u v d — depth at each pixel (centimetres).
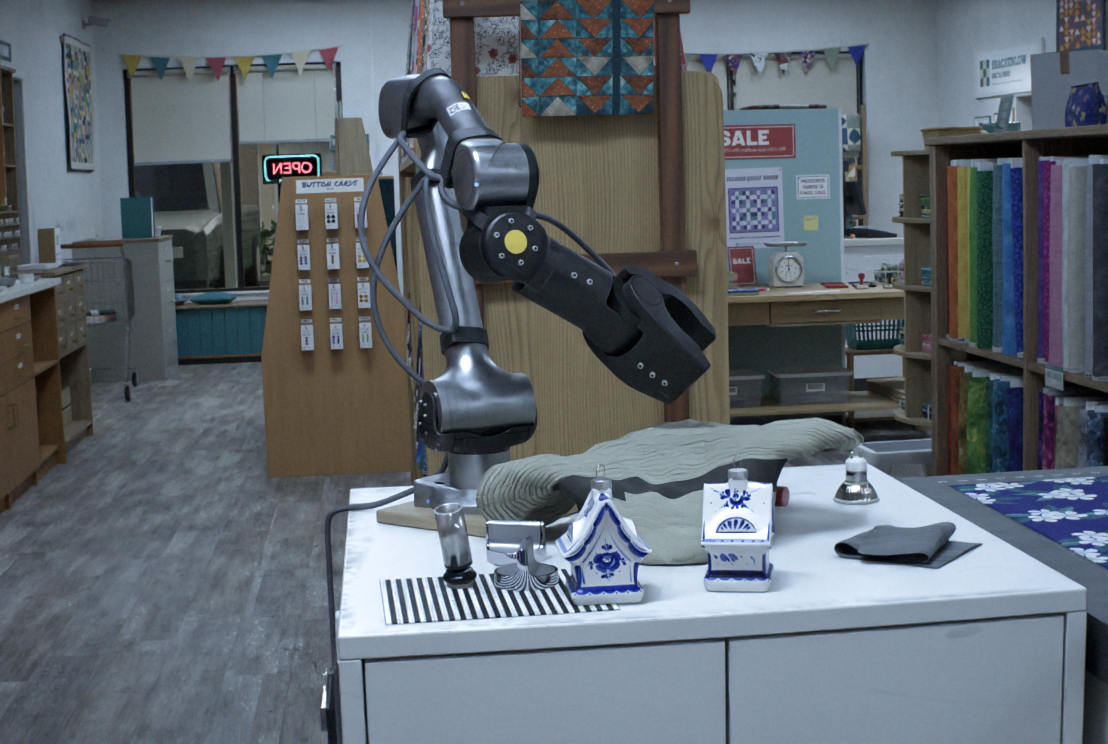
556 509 162.3
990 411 490.1
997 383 477.3
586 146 312.3
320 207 719.1
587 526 131.9
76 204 1134.0
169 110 1245.8
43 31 1030.9
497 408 166.4
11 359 677.6
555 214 313.2
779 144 795.2
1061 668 133.3
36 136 1002.8
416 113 171.9
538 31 302.1
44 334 775.5
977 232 487.9
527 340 315.3
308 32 1243.8
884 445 630.4
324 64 1251.4
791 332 806.8
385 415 732.7
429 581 142.5
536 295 160.0
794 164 797.4
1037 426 455.1
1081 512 175.6
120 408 982.1
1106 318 405.6
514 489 154.6
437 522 138.4
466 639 127.3
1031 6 1101.1
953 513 164.2
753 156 794.4
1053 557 156.2
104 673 434.7
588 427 318.6
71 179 1117.6
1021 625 132.4
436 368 314.0
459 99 166.4
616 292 162.0
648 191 314.6
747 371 769.1
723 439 158.1
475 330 169.1
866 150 1275.5
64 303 808.6
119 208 1243.1
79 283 850.8
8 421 665.8
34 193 992.6
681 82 309.7
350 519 170.9
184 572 551.1
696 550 145.9
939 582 136.7
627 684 129.2
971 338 497.1
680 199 311.9
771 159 795.9
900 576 139.3
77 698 412.8
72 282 831.1
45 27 1037.6
